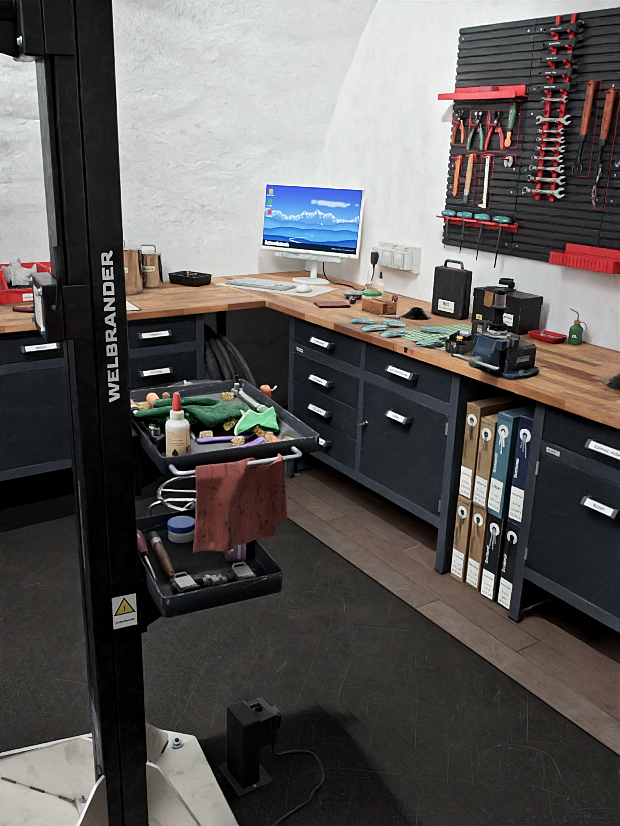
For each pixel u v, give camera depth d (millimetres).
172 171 3963
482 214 3409
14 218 3682
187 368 3667
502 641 2659
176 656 2525
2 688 2357
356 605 2832
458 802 1997
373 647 2600
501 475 2730
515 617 2762
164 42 3517
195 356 3672
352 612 2789
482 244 3499
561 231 3134
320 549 3213
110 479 1560
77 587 2893
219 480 1434
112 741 1749
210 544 1458
